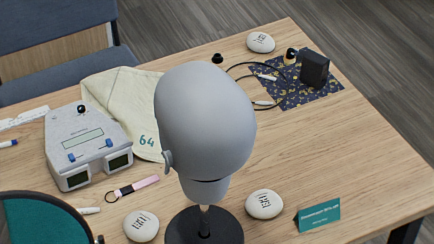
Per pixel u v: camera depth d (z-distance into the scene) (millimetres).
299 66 1663
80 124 1453
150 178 1415
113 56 2121
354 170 1439
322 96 1591
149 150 1473
